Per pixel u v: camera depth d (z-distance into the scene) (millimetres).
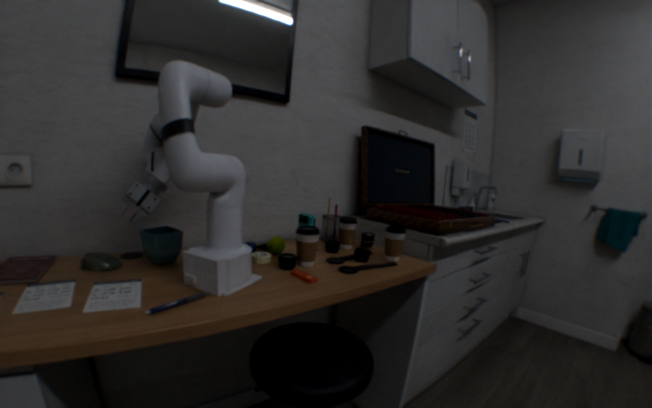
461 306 1174
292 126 1042
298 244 763
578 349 1508
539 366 1383
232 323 475
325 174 1172
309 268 767
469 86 1353
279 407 1119
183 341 861
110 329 371
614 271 1477
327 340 762
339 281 685
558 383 1213
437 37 1126
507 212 2118
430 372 1115
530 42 1821
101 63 630
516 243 1580
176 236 687
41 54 528
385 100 1319
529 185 1963
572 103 1647
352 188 1276
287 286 631
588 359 1385
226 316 470
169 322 424
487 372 1377
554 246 1821
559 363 1387
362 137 1189
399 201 1360
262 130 973
